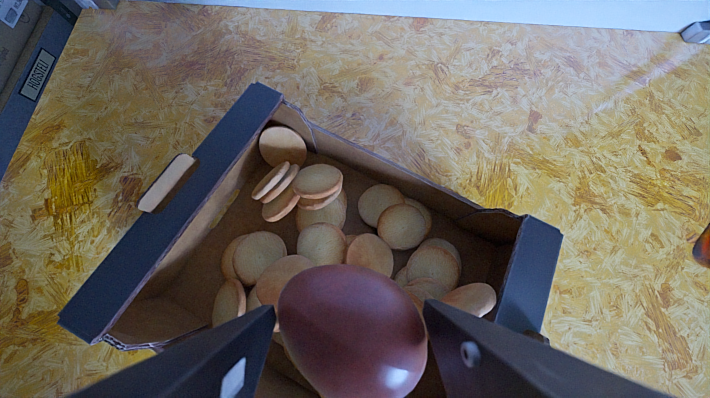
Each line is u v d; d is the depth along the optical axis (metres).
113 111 0.386
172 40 0.435
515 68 0.464
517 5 0.467
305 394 0.275
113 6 0.443
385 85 0.434
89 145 0.367
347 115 0.410
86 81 0.399
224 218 0.341
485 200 0.380
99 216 0.337
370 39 0.464
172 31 0.441
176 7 0.458
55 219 0.332
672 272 0.363
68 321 0.201
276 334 0.286
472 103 0.434
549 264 0.240
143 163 0.364
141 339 0.216
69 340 0.292
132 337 0.213
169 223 0.229
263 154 0.345
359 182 0.369
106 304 0.206
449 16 0.488
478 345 0.066
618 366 0.321
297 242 0.308
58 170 0.353
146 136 0.377
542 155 0.410
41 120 0.374
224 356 0.067
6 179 0.344
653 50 0.502
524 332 0.231
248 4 0.464
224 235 0.334
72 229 0.330
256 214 0.345
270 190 0.304
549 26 0.504
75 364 0.286
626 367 0.321
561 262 0.358
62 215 0.334
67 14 0.762
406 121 0.414
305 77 0.428
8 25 0.652
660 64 0.491
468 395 0.072
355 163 0.350
